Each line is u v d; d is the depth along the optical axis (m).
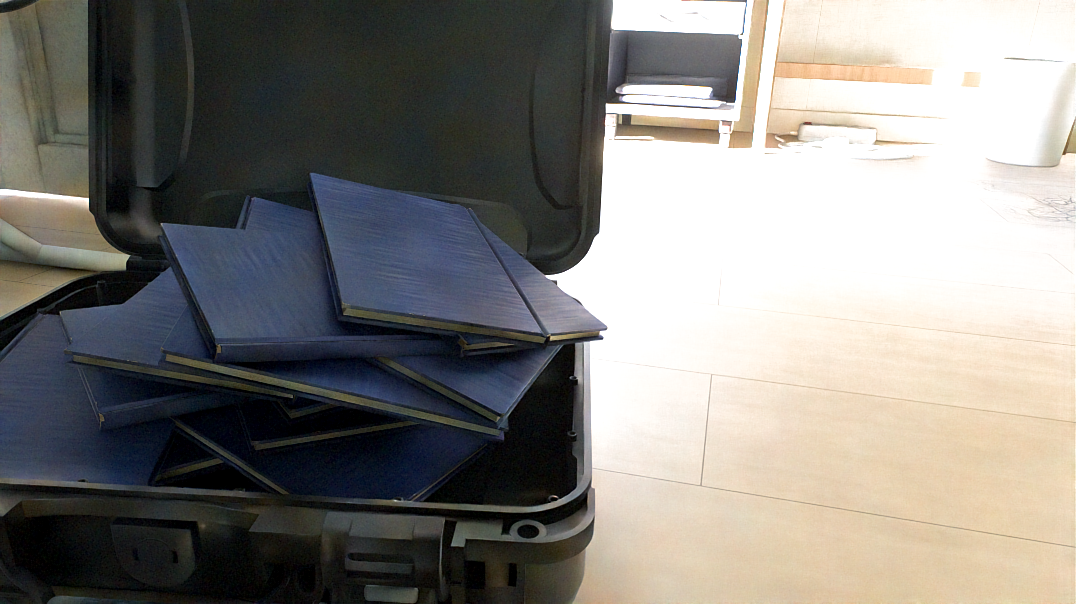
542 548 0.369
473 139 0.733
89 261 0.932
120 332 0.460
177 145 0.741
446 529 0.383
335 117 0.736
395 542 0.337
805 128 2.110
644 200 1.401
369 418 0.501
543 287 0.559
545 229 0.737
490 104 0.729
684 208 1.354
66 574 0.419
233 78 0.737
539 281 0.566
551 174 0.729
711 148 1.954
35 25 1.198
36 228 1.118
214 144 0.743
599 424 0.644
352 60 0.731
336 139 0.738
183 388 0.458
